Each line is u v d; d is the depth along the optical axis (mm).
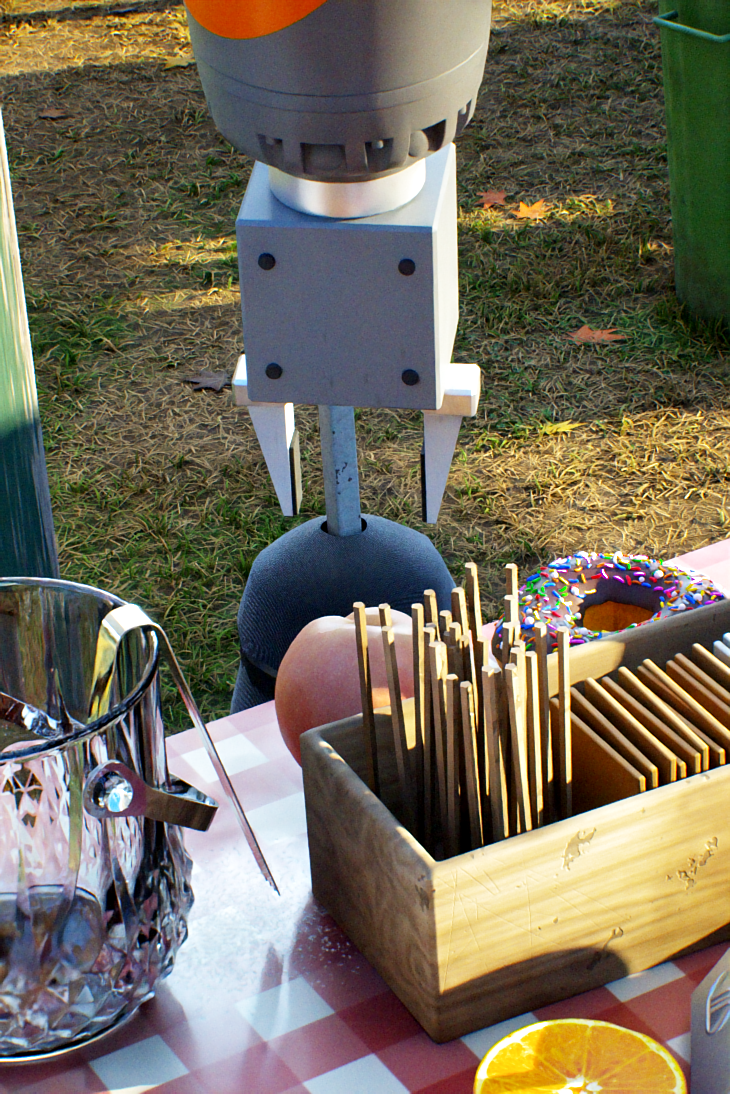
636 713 1076
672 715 1065
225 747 1199
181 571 3187
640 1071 949
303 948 1072
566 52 4638
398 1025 1028
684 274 3677
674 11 3461
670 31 3515
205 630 3057
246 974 1060
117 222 4115
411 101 934
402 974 1030
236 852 1130
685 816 1023
